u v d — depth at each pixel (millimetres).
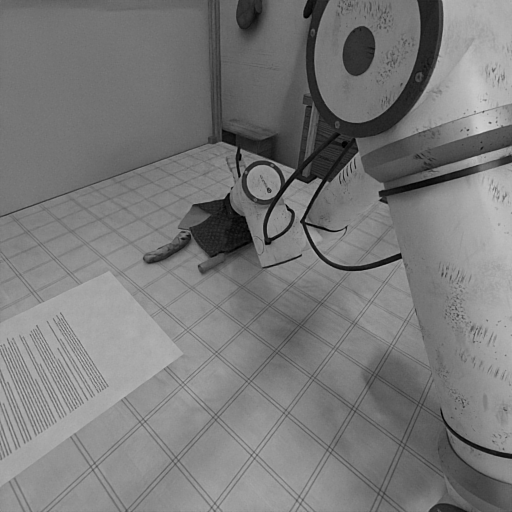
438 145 207
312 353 601
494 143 206
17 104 830
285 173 1190
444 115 203
